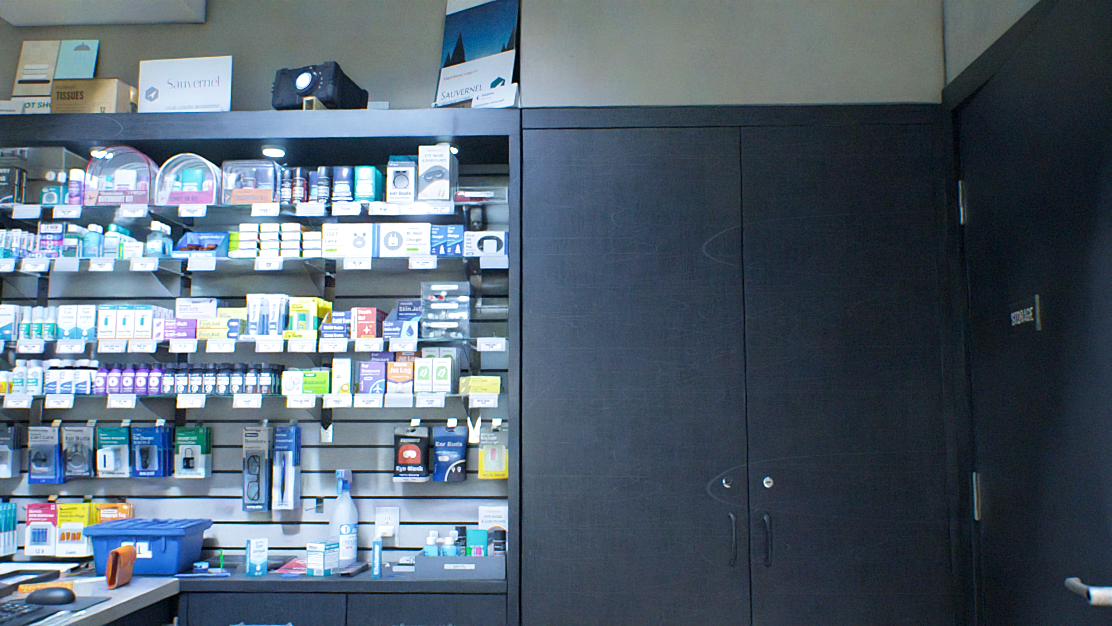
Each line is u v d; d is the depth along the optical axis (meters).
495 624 2.505
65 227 2.981
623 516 2.522
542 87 2.653
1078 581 1.689
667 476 2.529
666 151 2.626
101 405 2.918
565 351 2.575
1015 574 2.149
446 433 2.822
